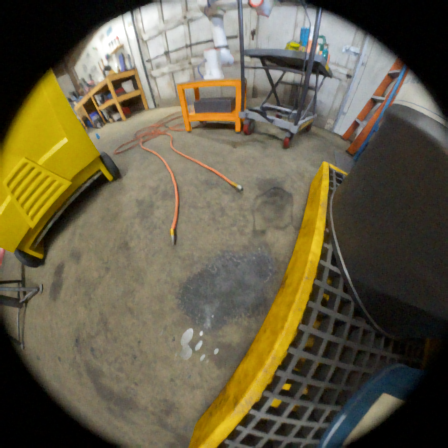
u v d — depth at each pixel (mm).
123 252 431
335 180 407
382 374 99
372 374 117
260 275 396
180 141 846
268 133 905
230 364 271
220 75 573
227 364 271
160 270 403
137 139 979
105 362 231
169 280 388
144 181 626
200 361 274
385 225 139
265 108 860
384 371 102
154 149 813
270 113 1282
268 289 375
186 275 397
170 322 326
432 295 58
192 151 752
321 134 1018
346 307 221
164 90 1489
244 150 745
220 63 507
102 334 279
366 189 180
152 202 547
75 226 498
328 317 212
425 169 60
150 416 157
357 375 129
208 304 356
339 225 263
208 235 464
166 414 171
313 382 141
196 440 91
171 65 1056
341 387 122
